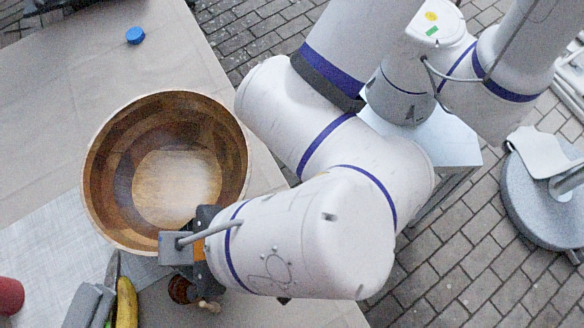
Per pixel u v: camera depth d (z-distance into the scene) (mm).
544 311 1283
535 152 1486
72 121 836
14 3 1496
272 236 298
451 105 747
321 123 396
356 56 379
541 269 1352
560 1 444
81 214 737
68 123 835
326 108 403
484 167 1550
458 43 703
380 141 395
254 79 426
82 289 645
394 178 358
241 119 459
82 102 858
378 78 909
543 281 1332
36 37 965
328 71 387
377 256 293
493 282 1345
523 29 521
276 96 414
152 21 961
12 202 753
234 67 1808
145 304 661
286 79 416
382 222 308
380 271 292
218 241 355
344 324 639
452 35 705
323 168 387
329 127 393
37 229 724
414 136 931
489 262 1378
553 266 1354
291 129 405
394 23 366
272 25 1918
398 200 348
